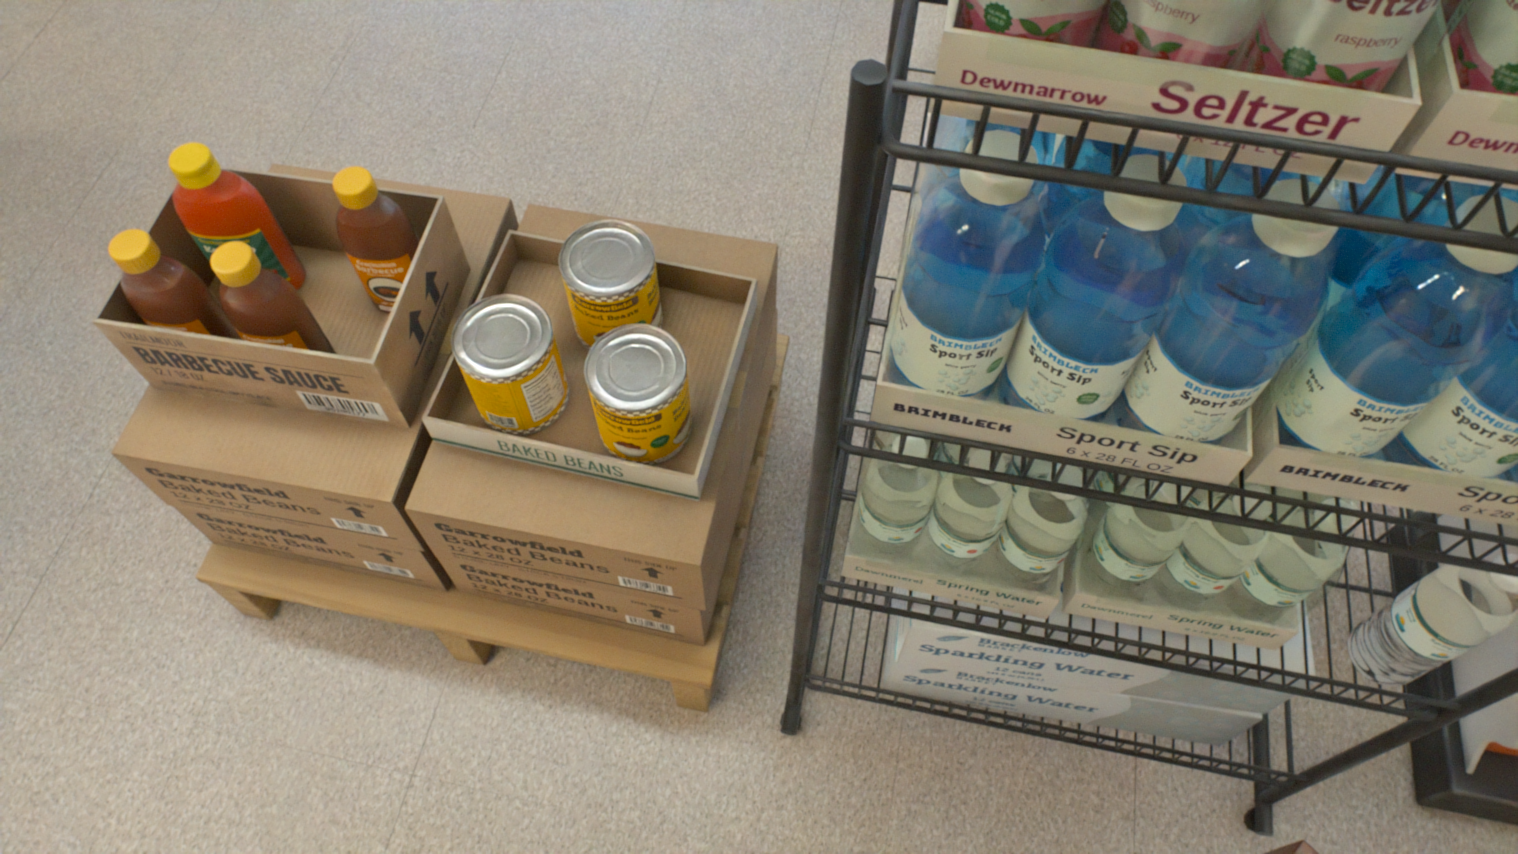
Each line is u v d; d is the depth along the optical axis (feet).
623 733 4.542
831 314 2.070
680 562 3.550
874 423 2.388
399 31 6.789
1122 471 2.328
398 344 3.606
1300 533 2.391
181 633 4.765
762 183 6.136
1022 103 1.528
